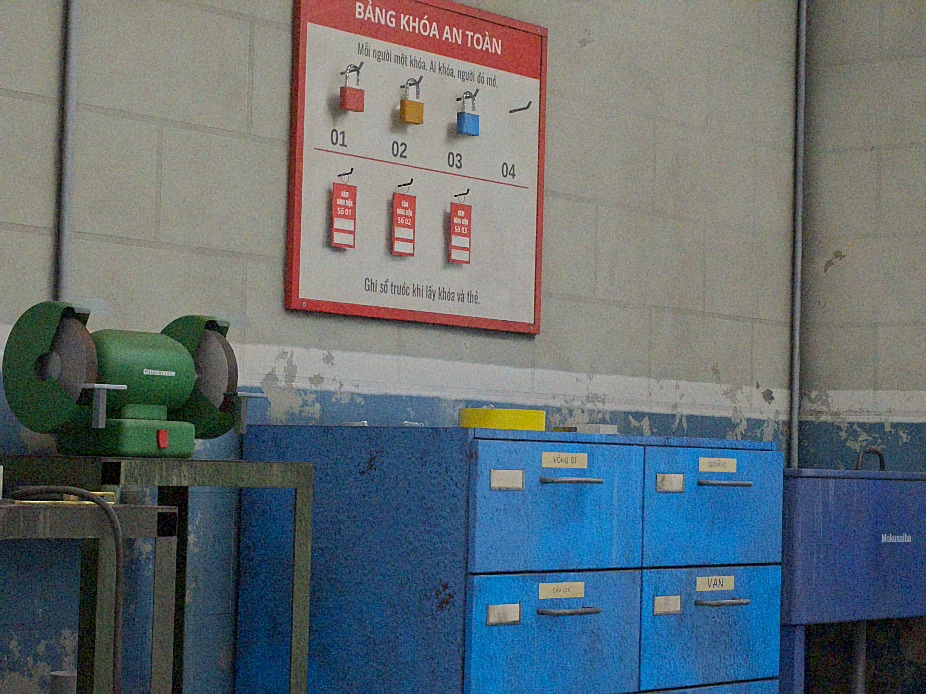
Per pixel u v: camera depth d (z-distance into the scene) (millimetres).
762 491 4028
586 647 3604
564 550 3561
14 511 2615
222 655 3678
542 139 4346
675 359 4728
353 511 3542
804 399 5102
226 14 3703
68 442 3266
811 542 4179
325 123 3866
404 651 3459
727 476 3937
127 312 3525
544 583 3518
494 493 3423
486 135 4214
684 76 4767
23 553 3356
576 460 3588
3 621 3326
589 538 3614
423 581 3442
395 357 4025
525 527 3483
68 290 3406
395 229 3981
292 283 3794
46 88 3402
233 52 3714
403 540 3473
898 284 4967
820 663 5037
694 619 3850
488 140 4219
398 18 4020
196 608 3634
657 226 4681
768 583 4040
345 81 3867
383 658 3485
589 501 3615
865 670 4964
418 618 3445
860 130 5050
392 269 3999
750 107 4972
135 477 3065
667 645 3785
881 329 4988
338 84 3894
